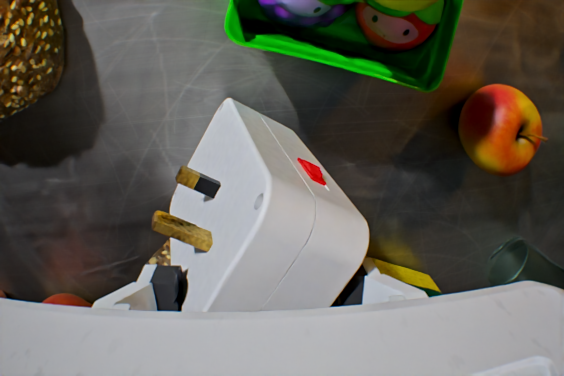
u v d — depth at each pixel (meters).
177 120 0.227
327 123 0.249
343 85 0.241
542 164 0.314
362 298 0.150
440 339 0.094
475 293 0.113
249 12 0.178
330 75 0.237
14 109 0.180
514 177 0.310
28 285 0.245
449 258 0.328
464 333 0.095
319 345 0.096
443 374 0.082
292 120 0.243
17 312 0.101
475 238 0.327
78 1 0.184
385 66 0.204
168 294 0.145
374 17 0.182
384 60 0.209
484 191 0.306
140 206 0.243
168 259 0.241
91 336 0.096
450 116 0.268
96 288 0.259
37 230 0.231
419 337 0.096
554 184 0.330
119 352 0.091
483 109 0.230
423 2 0.140
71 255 0.244
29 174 0.215
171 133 0.229
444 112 0.266
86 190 0.229
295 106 0.240
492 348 0.087
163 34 0.204
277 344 0.097
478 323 0.098
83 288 0.257
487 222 0.323
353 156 0.263
